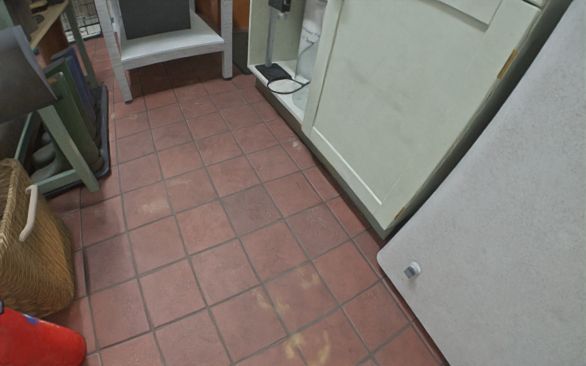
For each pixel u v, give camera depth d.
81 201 0.728
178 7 1.060
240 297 0.630
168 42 1.042
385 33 0.456
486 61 0.305
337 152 0.757
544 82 0.227
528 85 0.249
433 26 0.362
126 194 0.772
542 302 0.294
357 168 0.701
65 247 0.578
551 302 0.280
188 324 0.566
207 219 0.760
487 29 0.287
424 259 0.528
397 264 0.618
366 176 0.678
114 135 0.938
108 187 0.778
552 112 0.231
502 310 0.367
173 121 1.028
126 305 0.563
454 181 0.409
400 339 0.600
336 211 0.841
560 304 0.266
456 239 0.436
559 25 0.190
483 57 0.307
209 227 0.744
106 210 0.723
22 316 0.319
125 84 0.998
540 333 0.300
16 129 0.763
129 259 0.643
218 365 0.517
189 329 0.559
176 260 0.666
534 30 0.242
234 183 0.861
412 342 0.596
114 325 0.526
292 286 0.668
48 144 0.832
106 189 0.771
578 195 0.225
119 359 0.480
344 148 0.722
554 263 0.270
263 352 0.551
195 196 0.807
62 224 0.602
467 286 0.434
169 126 1.006
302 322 0.610
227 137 1.000
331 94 0.686
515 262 0.332
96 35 1.614
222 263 0.682
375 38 0.483
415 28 0.394
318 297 0.657
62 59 0.622
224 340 0.557
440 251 0.480
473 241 0.402
